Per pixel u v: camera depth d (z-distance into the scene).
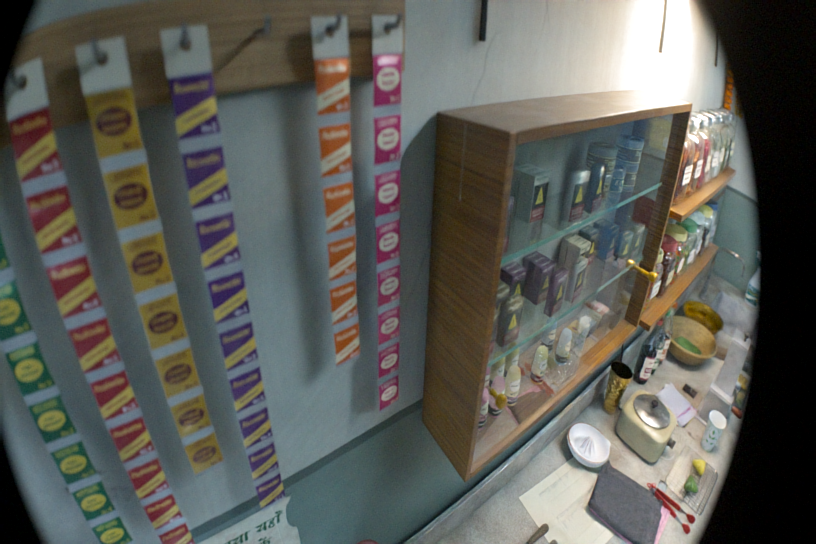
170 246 0.412
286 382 0.566
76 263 0.327
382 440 0.747
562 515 1.019
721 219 1.921
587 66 0.713
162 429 0.479
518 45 0.593
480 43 0.550
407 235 0.600
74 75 0.297
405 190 0.567
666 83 0.949
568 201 0.646
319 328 0.566
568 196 0.644
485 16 0.522
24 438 0.374
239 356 0.458
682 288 1.133
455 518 0.995
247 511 0.613
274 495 0.572
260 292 0.493
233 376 0.466
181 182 0.396
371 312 0.613
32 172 0.282
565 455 1.178
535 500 1.065
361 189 0.524
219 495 0.569
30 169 0.280
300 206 0.483
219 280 0.415
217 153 0.369
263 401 0.504
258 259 0.476
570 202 0.642
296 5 0.384
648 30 0.808
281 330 0.530
